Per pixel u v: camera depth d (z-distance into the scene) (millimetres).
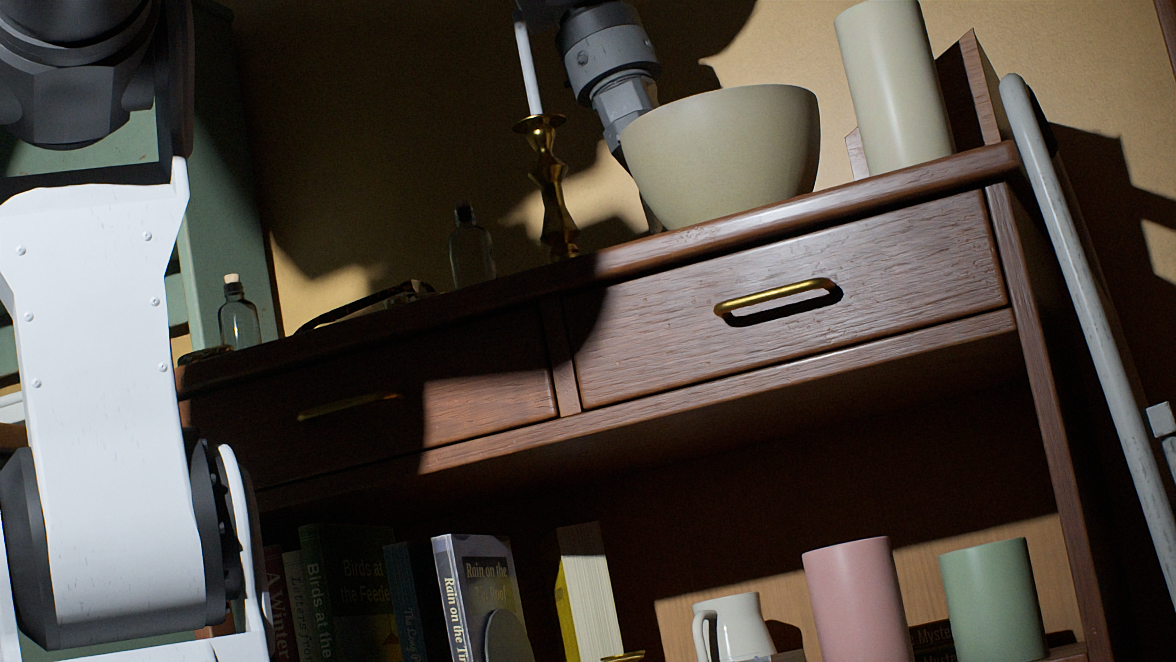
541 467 1691
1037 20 1851
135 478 1221
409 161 2080
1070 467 1396
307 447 1624
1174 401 1765
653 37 1995
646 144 1595
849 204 1458
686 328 1515
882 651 1476
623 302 1536
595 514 1900
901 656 1482
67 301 1221
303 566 1664
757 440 1806
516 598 1722
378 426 1602
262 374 1648
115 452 1222
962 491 1773
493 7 2065
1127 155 1806
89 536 1201
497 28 2061
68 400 1217
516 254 2023
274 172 2140
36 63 1147
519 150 2035
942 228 1451
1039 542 1742
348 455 1609
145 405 1234
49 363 1215
